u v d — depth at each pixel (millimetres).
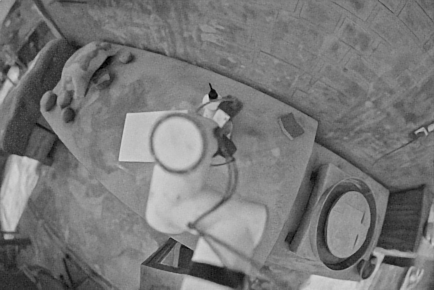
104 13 623
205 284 125
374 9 154
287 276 964
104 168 564
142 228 1164
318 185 611
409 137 311
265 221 198
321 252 459
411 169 375
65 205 1204
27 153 995
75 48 1290
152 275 423
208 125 210
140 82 707
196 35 581
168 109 646
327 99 510
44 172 1326
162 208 207
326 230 454
